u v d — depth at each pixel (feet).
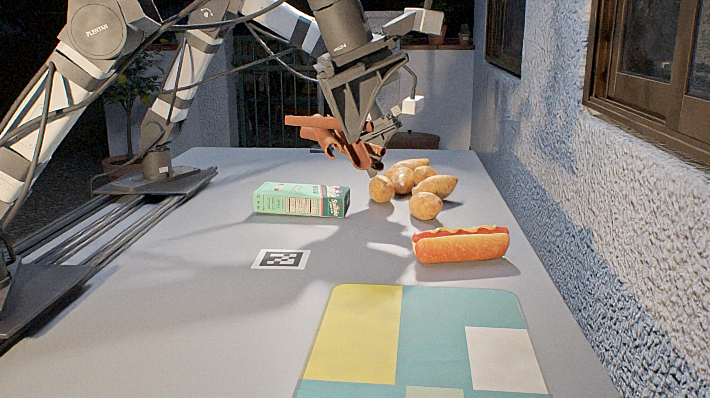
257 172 4.832
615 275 3.527
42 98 2.194
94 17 2.074
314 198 3.645
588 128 4.148
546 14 5.552
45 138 2.234
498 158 8.482
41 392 1.920
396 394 1.896
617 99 4.166
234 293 2.635
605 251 3.731
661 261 2.890
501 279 2.765
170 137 4.085
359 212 3.776
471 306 2.490
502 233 2.951
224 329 2.321
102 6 2.067
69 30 2.076
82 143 21.297
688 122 2.725
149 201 4.042
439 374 2.004
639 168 3.200
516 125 7.078
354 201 4.014
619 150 3.506
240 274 2.838
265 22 3.751
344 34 2.248
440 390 1.915
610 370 3.578
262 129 21.774
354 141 2.366
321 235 3.364
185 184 4.131
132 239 3.241
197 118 13.092
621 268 3.433
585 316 4.104
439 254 2.880
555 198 5.057
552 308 2.477
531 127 6.168
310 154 5.503
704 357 2.438
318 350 2.158
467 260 2.931
